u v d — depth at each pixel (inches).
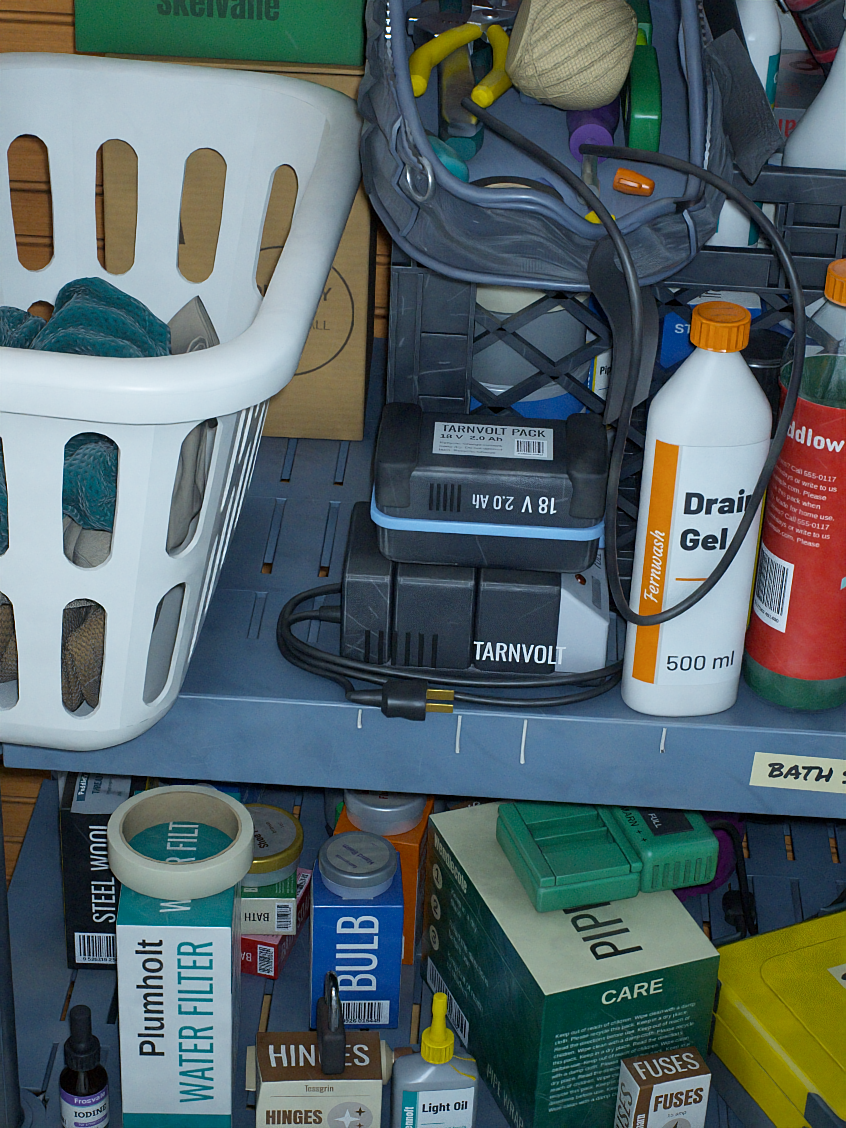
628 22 52.19
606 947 62.66
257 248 60.32
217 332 61.38
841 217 54.31
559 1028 61.71
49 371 44.33
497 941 63.66
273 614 58.51
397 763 55.93
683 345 56.78
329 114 57.54
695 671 54.57
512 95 57.10
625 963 62.12
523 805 65.97
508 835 65.37
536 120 55.64
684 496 52.22
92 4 61.04
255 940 69.44
